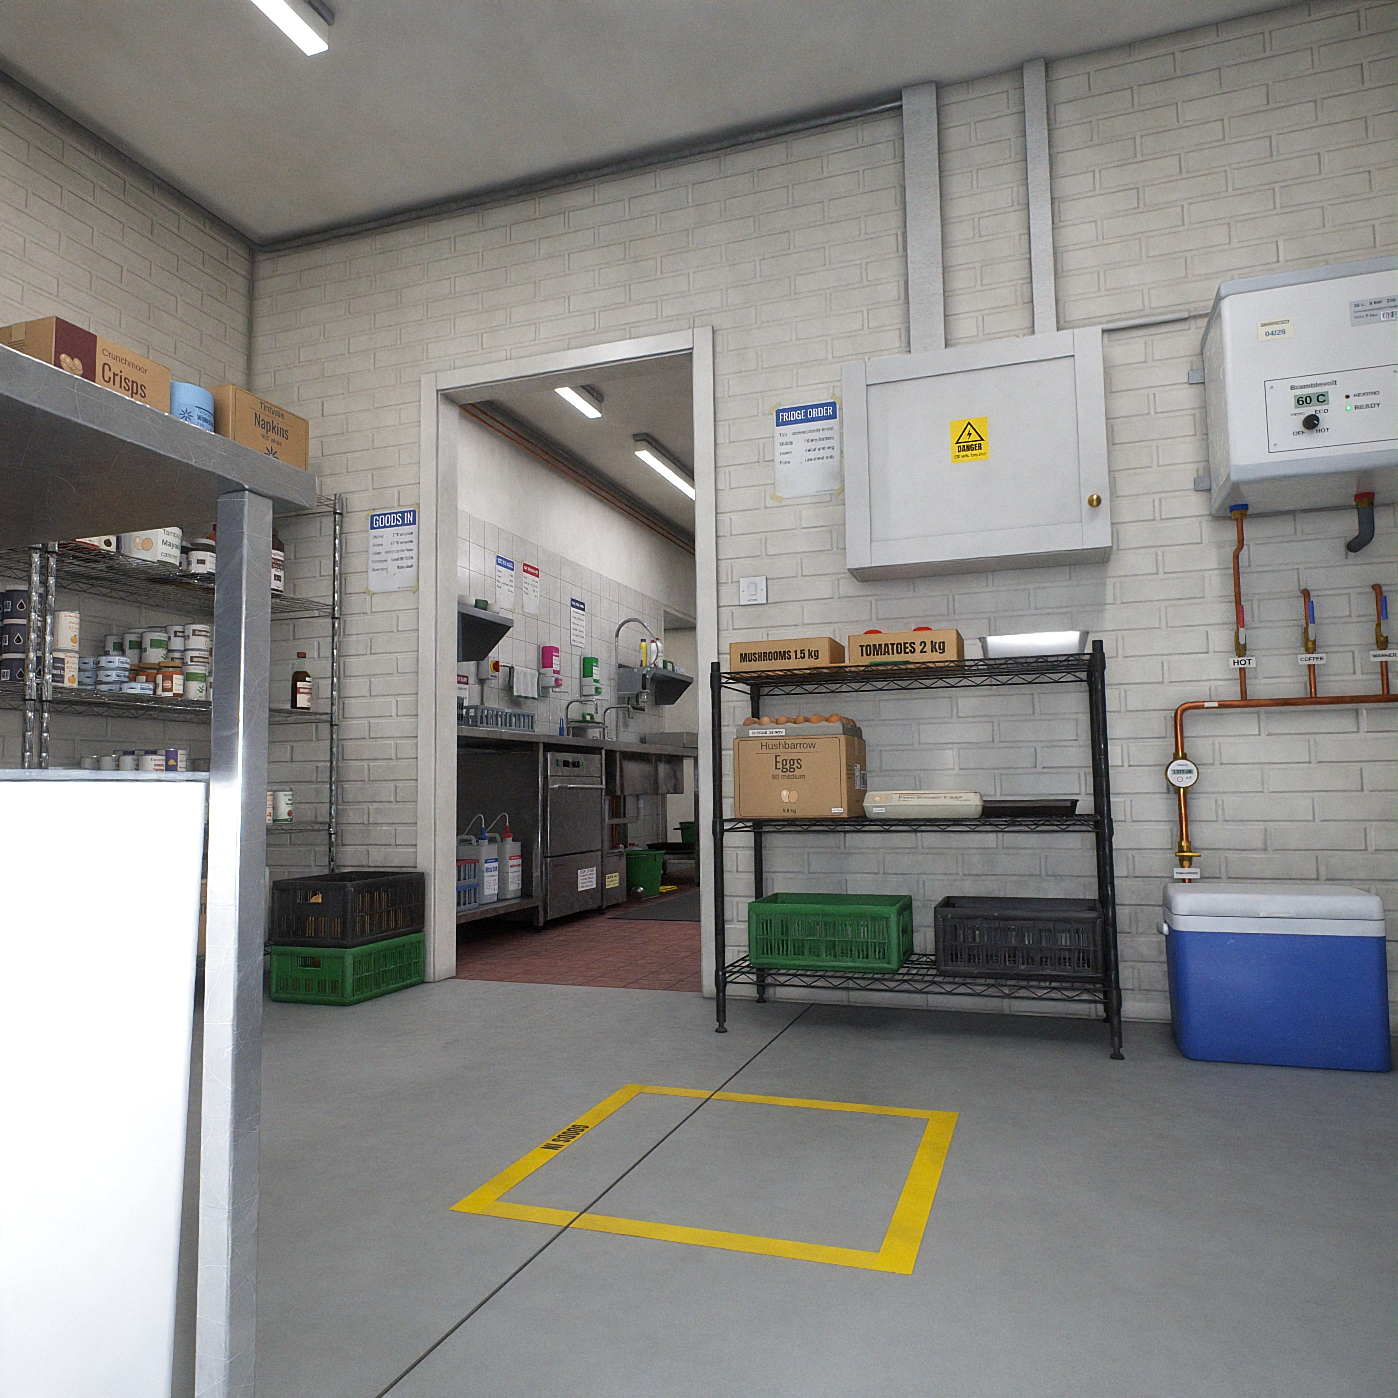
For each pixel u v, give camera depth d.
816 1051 2.478
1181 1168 1.694
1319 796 2.642
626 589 7.363
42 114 3.148
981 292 3.025
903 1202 1.570
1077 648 2.532
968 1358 1.141
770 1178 1.676
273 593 3.433
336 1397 1.085
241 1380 0.742
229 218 3.761
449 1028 2.775
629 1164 1.748
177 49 2.906
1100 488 2.685
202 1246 0.744
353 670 3.668
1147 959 2.747
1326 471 2.372
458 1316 1.249
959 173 3.073
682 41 2.903
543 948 4.165
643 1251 1.417
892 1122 1.946
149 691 2.945
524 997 3.179
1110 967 2.388
